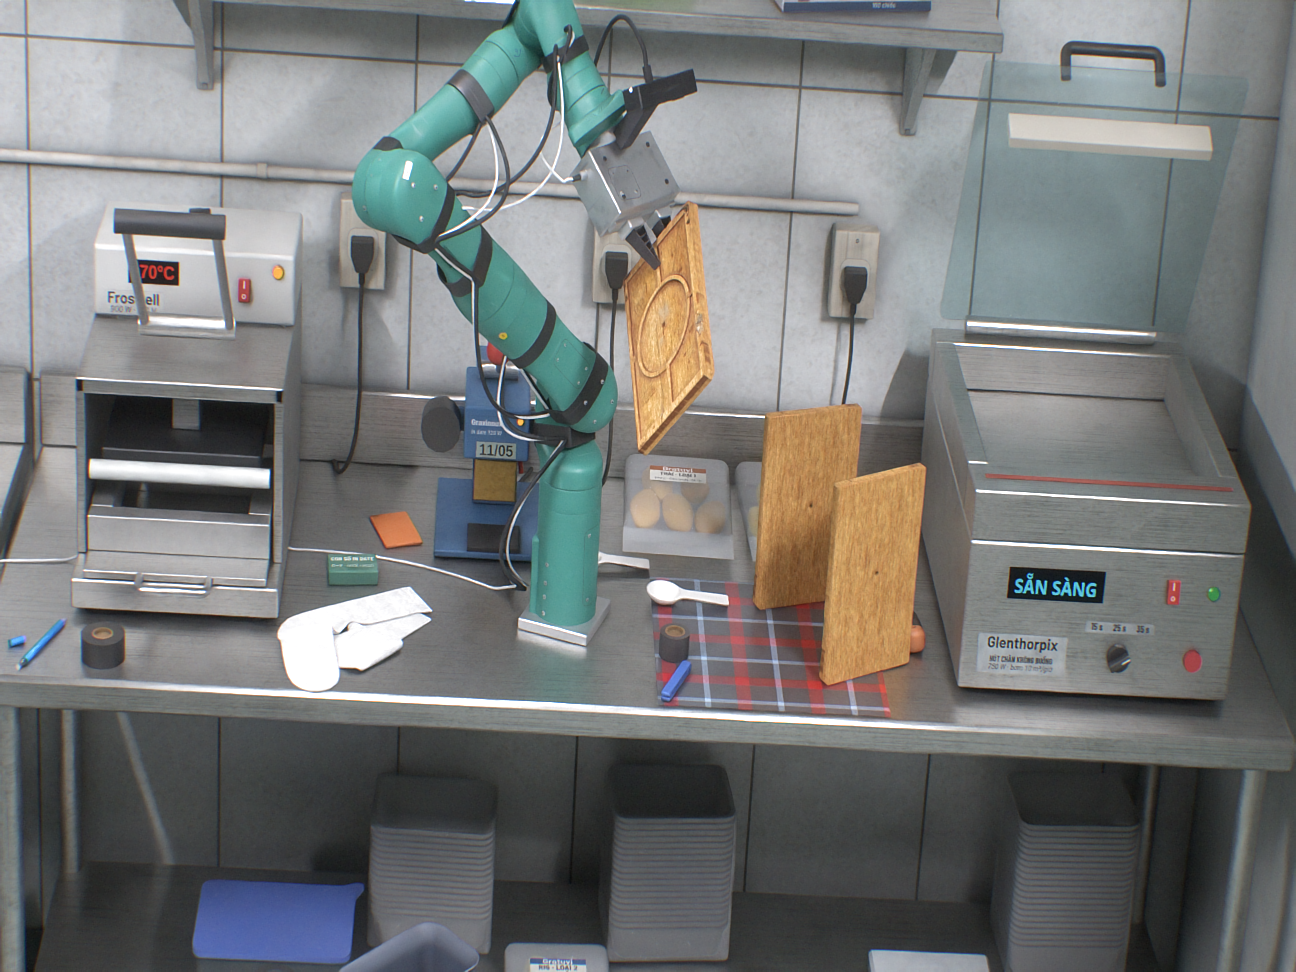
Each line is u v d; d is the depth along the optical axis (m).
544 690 4.146
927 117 4.560
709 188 4.582
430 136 3.954
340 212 4.536
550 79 4.005
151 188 4.543
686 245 3.941
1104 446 4.423
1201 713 4.235
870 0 4.325
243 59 4.483
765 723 4.138
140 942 4.702
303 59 4.487
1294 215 4.478
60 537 4.405
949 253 4.634
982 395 4.540
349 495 4.589
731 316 4.653
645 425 3.899
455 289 3.965
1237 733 4.196
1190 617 4.192
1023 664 4.204
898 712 4.171
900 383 4.702
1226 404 4.738
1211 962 4.817
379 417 4.657
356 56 4.489
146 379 4.178
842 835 4.963
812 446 4.324
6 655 4.111
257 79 4.494
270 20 4.465
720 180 4.579
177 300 4.338
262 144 4.528
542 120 4.535
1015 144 4.225
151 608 4.211
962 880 5.001
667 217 4.030
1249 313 4.689
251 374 4.218
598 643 4.267
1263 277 4.645
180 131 4.516
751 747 4.902
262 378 4.210
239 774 4.877
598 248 4.570
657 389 3.899
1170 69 4.552
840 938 4.861
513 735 4.875
